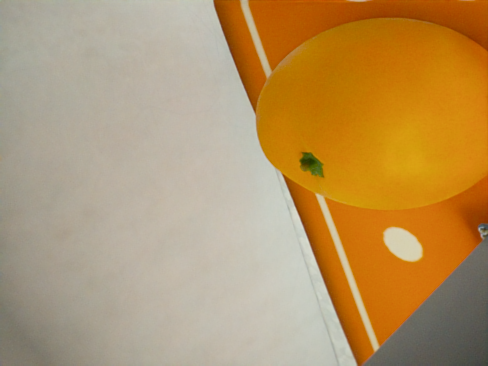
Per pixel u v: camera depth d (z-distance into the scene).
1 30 0.234
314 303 0.326
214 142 0.285
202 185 0.285
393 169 0.192
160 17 0.265
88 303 0.263
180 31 0.271
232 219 0.295
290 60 0.208
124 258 0.269
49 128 0.247
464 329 0.067
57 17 0.244
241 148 0.293
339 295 0.305
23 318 0.250
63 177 0.252
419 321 0.078
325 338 0.333
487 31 0.219
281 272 0.313
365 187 0.196
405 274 0.279
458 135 0.192
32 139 0.244
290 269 0.316
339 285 0.303
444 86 0.192
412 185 0.195
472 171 0.199
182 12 0.270
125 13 0.257
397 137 0.189
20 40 0.238
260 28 0.265
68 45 0.247
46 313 0.254
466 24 0.222
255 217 0.301
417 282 0.278
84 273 0.261
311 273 0.316
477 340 0.064
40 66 0.243
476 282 0.070
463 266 0.075
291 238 0.314
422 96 0.190
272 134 0.202
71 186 0.254
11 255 0.245
